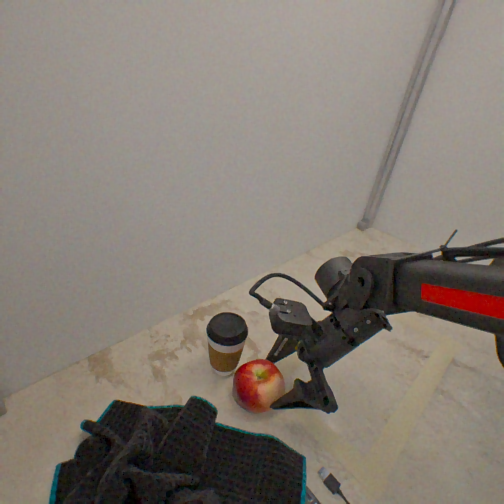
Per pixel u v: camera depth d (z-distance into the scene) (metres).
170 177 0.468
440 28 0.769
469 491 0.412
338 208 0.912
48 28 0.296
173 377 0.506
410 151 0.930
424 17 0.746
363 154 0.861
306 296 0.725
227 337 0.453
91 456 0.375
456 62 0.789
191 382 0.502
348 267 0.434
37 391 0.460
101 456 0.381
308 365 0.431
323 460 0.423
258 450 0.412
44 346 0.453
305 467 0.401
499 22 0.716
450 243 0.929
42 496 0.358
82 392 0.467
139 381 0.493
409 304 0.304
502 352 0.279
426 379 0.558
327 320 0.419
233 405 0.477
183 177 0.484
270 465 0.390
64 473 0.370
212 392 0.491
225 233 0.616
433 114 0.858
